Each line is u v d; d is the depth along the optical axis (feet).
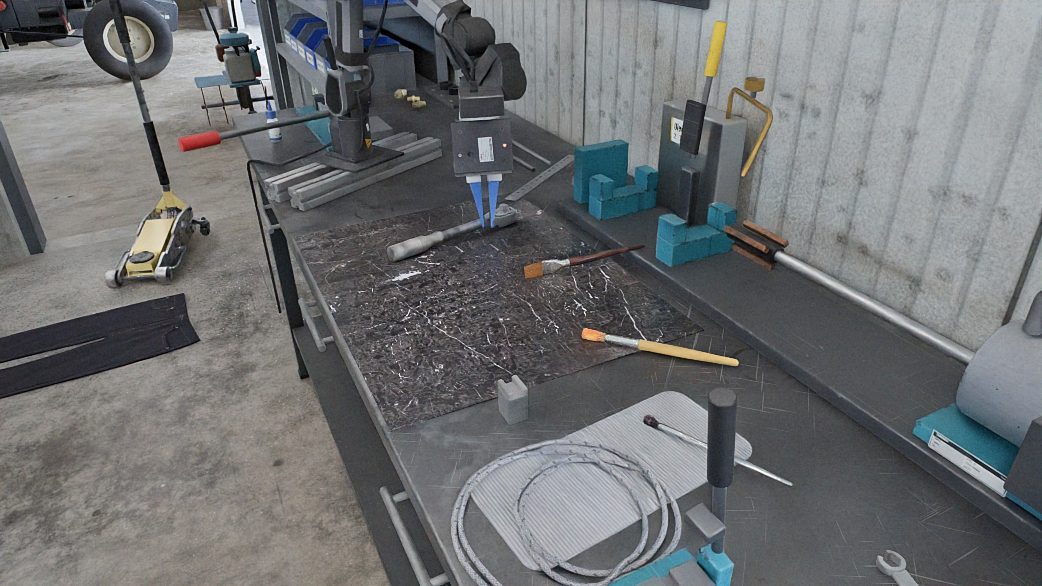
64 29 21.544
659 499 2.189
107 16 20.297
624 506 2.168
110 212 12.003
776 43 3.453
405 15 6.968
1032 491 1.942
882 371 2.651
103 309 9.065
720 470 1.584
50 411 7.221
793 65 3.391
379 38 8.135
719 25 3.391
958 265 2.863
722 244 3.527
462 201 4.425
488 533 2.097
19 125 17.204
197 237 10.994
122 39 9.526
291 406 7.221
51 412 7.206
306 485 6.229
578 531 2.086
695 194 3.764
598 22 4.819
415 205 4.384
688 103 3.592
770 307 3.083
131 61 9.697
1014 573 1.921
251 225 11.359
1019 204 2.585
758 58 3.583
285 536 5.725
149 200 12.455
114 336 8.422
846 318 2.988
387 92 7.419
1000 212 2.656
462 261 3.674
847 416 2.527
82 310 9.054
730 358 2.790
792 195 3.597
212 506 6.028
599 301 3.279
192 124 16.818
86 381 7.675
